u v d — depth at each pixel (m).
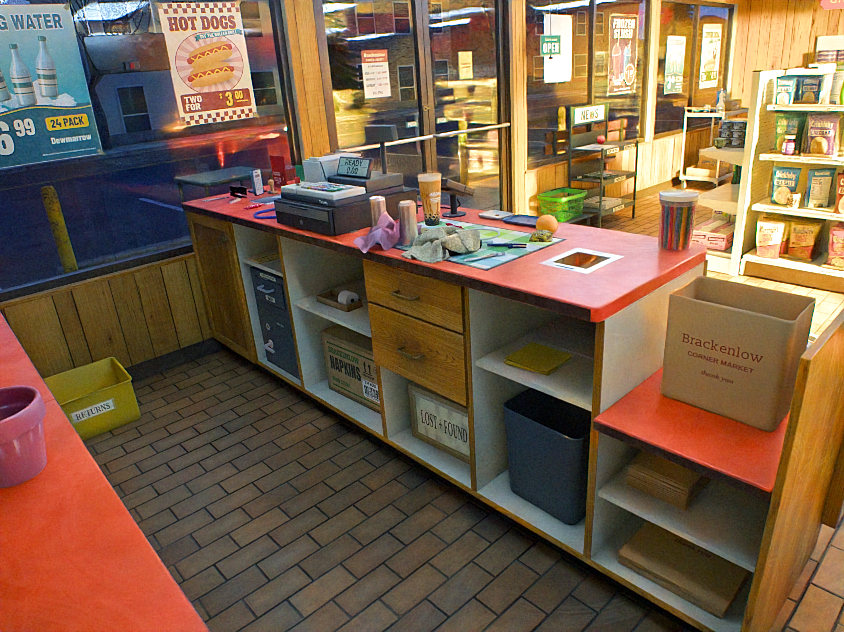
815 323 3.284
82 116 2.799
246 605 1.755
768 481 1.199
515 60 4.697
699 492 1.547
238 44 3.235
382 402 2.268
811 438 1.238
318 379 2.809
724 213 4.462
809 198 3.764
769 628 1.532
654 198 6.577
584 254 1.808
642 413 1.476
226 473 2.386
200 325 3.409
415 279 1.855
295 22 3.360
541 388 1.645
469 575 1.809
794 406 1.091
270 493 2.249
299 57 3.431
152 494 2.286
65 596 0.691
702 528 1.437
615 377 1.507
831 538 1.813
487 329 1.824
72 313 2.917
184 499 2.246
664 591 1.551
